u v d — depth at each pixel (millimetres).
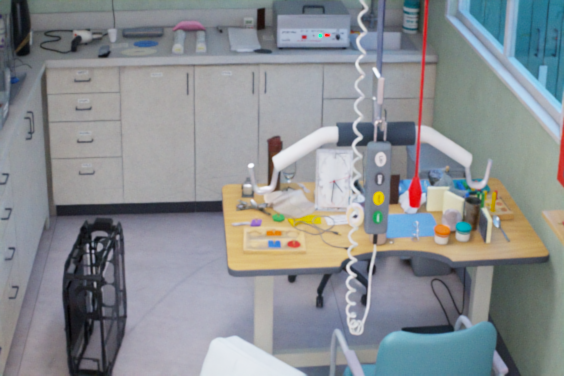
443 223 3905
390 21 6176
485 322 3081
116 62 5401
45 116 5585
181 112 5588
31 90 4874
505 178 4456
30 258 4939
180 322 4779
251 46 5594
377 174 1856
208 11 5997
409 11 5992
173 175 5710
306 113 5693
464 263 3698
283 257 3675
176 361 4473
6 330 4230
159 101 5547
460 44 5178
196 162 5703
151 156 5652
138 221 5763
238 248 3728
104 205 5805
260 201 4114
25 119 4847
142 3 5943
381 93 1828
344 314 4900
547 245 3911
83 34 5594
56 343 4554
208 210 5907
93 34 5618
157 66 5477
